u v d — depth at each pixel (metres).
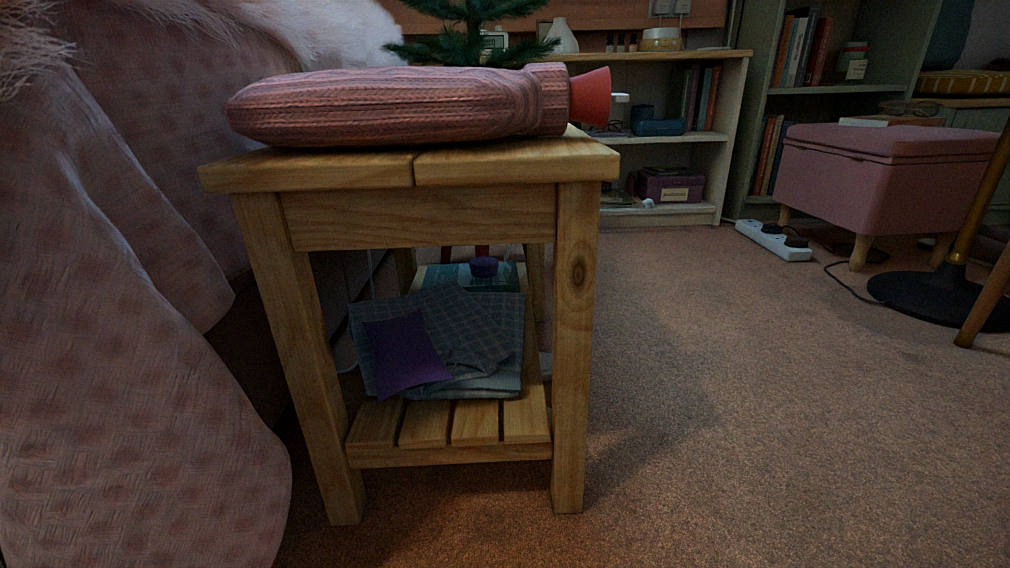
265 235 0.378
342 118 0.347
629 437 0.659
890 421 0.676
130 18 0.348
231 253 0.458
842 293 1.070
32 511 0.294
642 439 0.655
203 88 0.411
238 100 0.351
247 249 0.383
